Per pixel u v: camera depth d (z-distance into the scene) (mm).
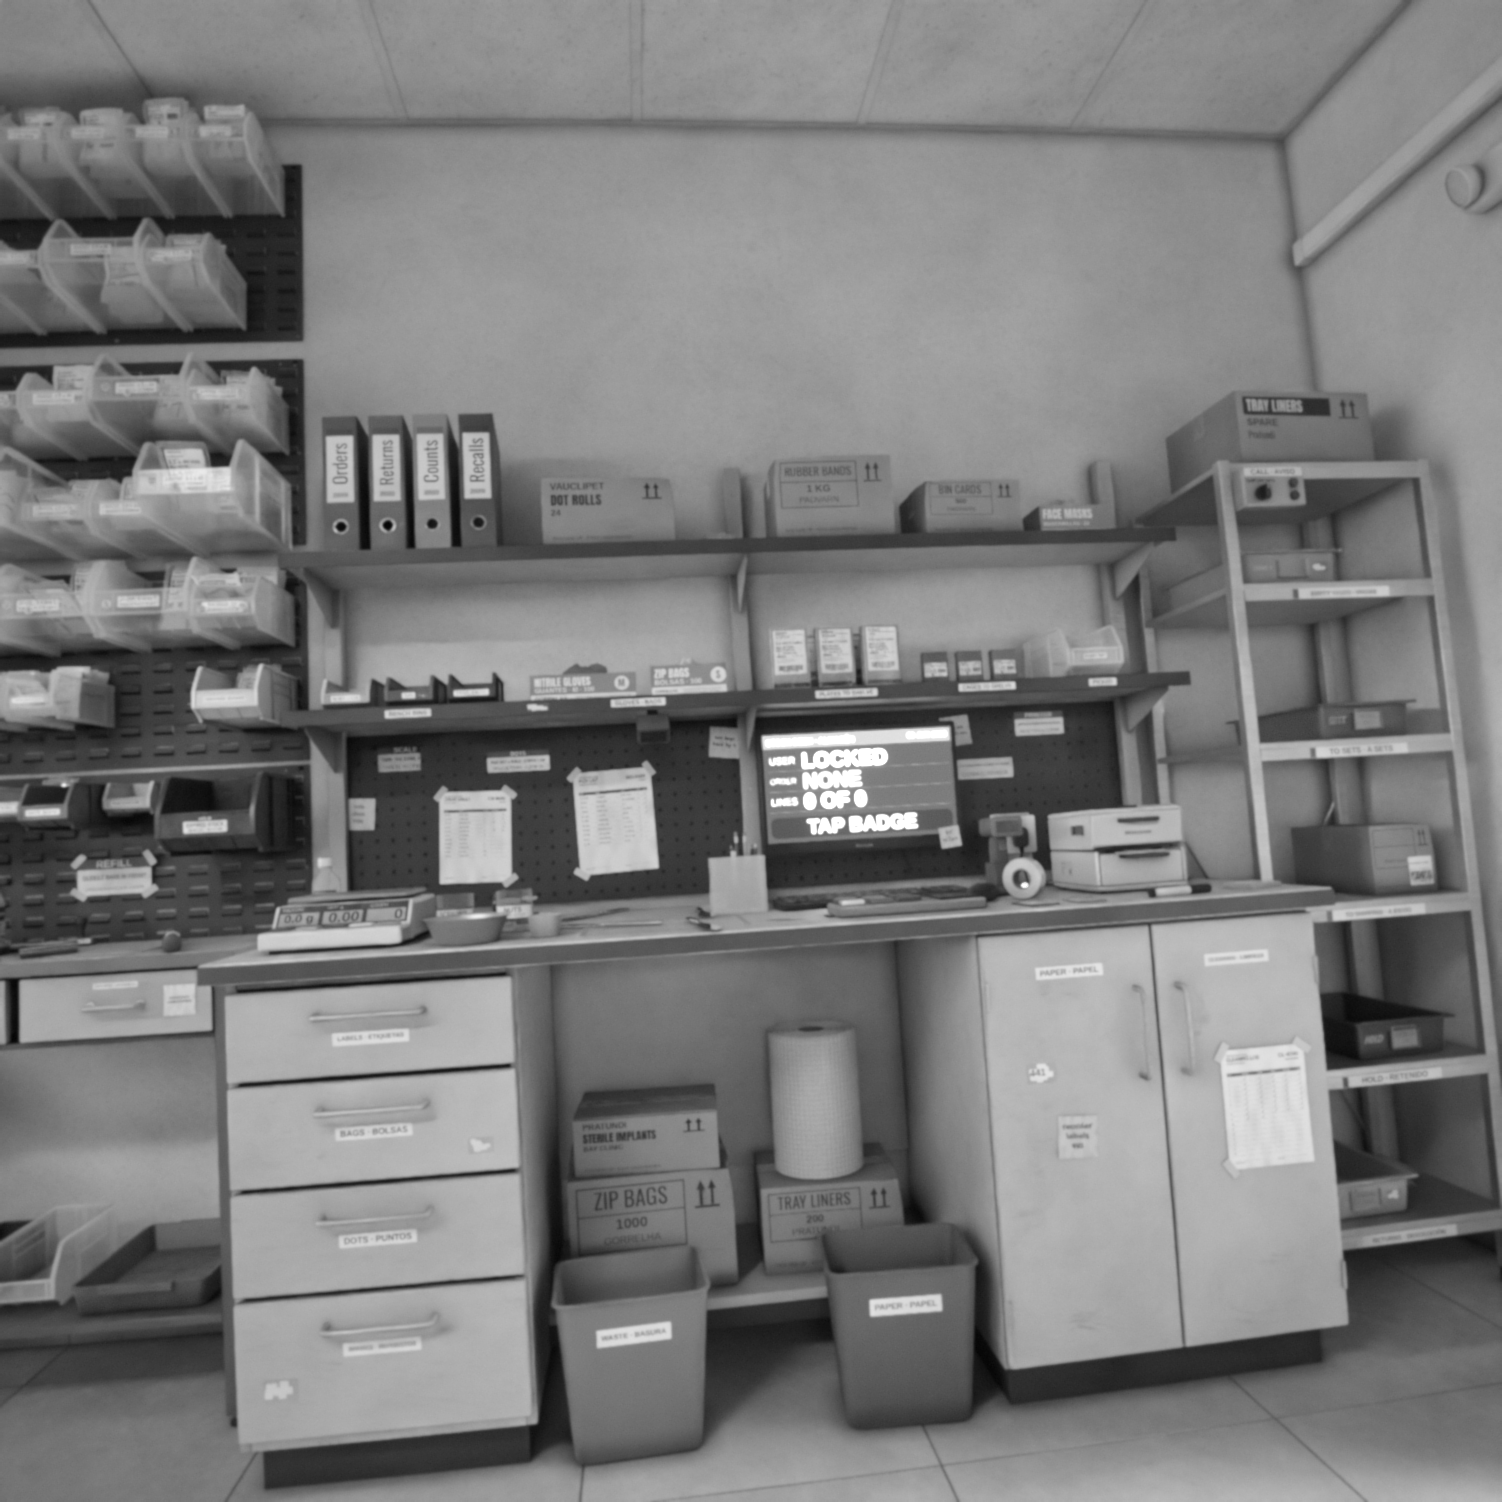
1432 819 2507
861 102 2688
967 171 2808
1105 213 2838
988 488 2444
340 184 2629
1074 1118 1869
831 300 2733
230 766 2469
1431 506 2345
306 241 2606
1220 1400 1844
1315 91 2721
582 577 2513
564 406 2633
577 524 2324
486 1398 1726
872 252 2757
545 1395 2009
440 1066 1769
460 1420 1718
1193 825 2697
